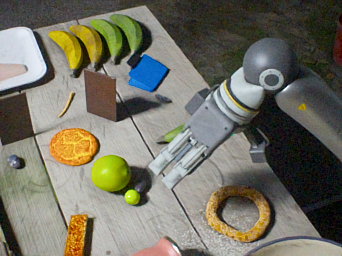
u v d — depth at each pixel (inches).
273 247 25.76
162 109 38.21
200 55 97.41
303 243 26.03
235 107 23.40
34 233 29.24
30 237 29.00
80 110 37.52
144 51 43.51
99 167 30.62
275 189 33.19
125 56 42.79
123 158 31.51
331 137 23.52
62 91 38.97
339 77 96.11
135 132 36.23
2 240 27.45
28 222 29.79
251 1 115.35
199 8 110.77
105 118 37.04
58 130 35.82
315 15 113.60
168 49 43.98
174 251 25.63
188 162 25.77
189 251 29.24
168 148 26.29
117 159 30.96
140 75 39.71
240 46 100.83
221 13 109.92
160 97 38.69
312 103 22.39
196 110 25.47
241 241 29.62
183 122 37.34
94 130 36.09
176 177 26.60
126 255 28.72
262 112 86.52
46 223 29.87
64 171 33.06
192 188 32.83
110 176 30.23
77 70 41.01
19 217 30.00
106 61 42.11
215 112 23.75
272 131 83.20
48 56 42.18
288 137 82.42
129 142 35.46
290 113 23.26
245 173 34.08
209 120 24.07
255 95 22.45
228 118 23.75
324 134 23.52
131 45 42.61
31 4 108.07
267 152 25.29
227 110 23.77
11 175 32.40
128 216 30.81
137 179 32.17
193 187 32.89
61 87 39.31
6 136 33.80
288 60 21.55
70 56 40.54
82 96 38.70
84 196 31.67
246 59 22.43
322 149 80.71
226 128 23.64
